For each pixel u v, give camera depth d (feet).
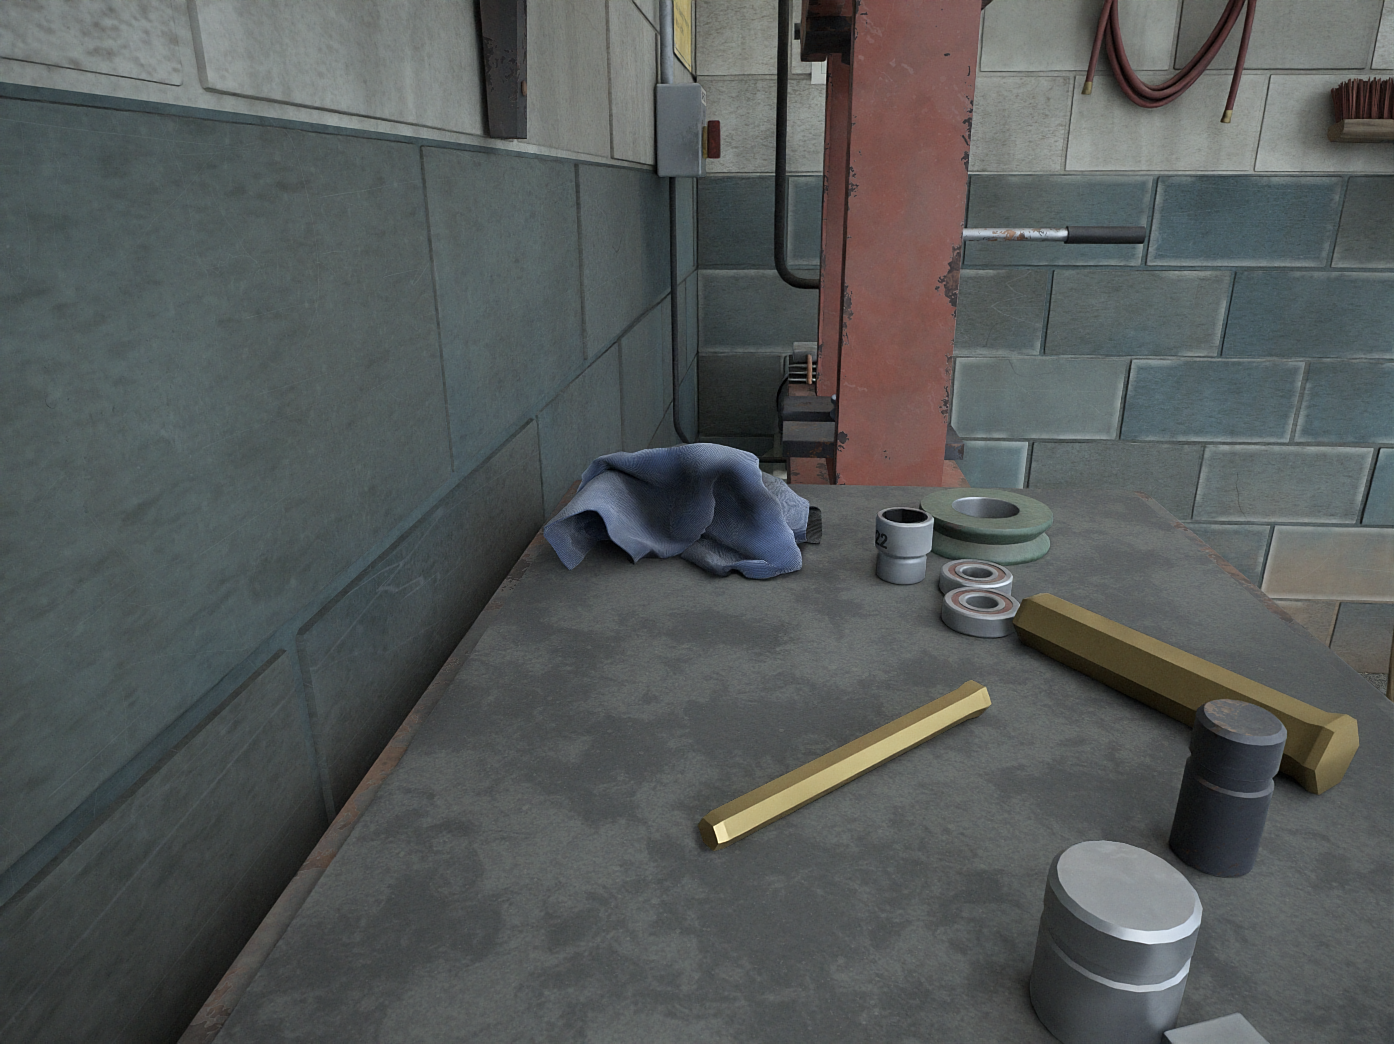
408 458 1.607
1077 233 4.347
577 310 2.937
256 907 1.155
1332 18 5.997
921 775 1.188
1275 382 6.835
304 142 1.228
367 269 1.428
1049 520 1.868
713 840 1.046
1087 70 6.127
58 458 0.817
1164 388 6.924
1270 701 1.183
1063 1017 0.801
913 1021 0.835
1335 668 1.463
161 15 0.946
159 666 0.960
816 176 6.649
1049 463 7.197
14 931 0.777
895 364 2.712
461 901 0.983
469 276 1.911
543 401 2.578
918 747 1.248
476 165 1.936
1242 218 6.471
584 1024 0.835
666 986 0.875
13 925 0.776
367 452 1.445
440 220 1.740
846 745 1.182
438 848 1.063
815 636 1.561
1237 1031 0.772
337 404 1.342
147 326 0.930
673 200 4.731
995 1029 0.825
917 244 2.592
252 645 1.134
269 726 1.180
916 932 0.936
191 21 1.001
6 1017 0.769
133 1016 0.928
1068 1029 0.799
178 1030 1.001
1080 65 6.240
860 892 0.991
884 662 1.473
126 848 0.916
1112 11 5.960
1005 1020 0.834
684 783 1.177
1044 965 0.818
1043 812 1.115
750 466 1.770
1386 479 7.000
